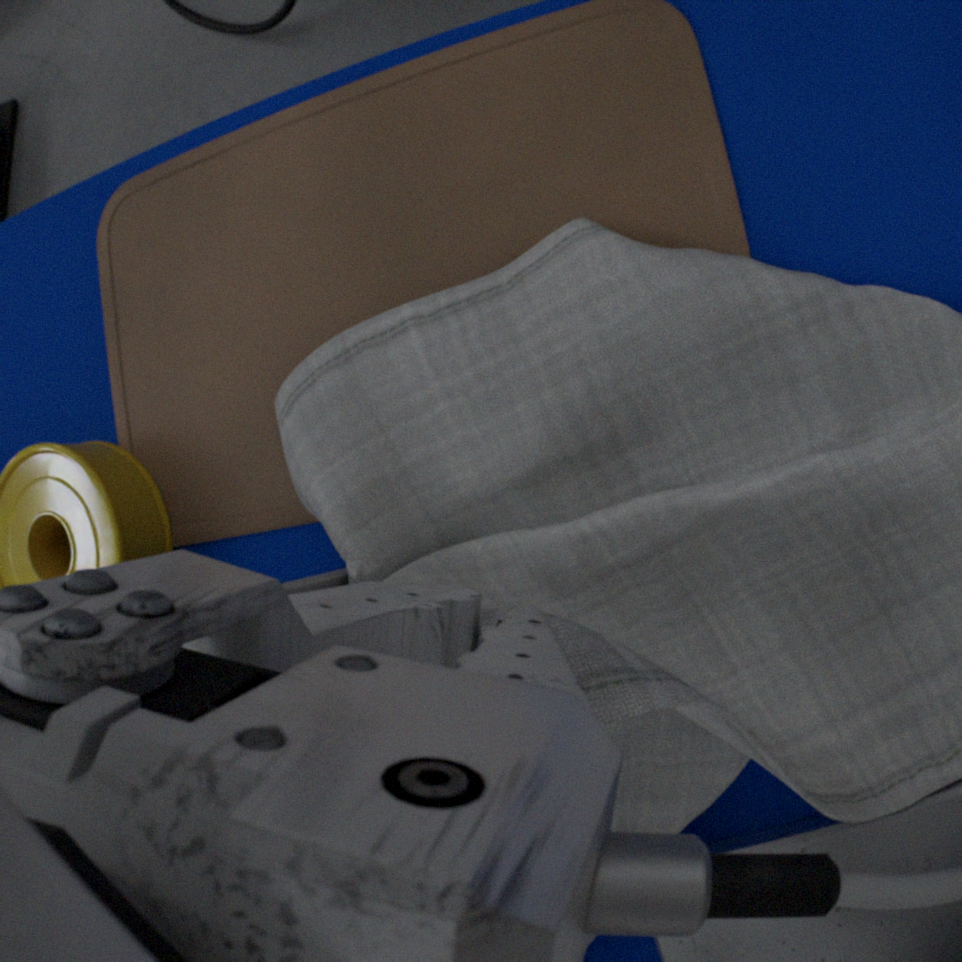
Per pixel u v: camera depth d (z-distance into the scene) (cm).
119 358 29.9
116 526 27.0
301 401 25.1
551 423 22.5
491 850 6.4
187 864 6.7
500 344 23.2
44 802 7.1
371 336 24.9
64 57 38.5
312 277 26.9
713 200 22.5
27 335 31.9
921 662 21.0
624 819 22.9
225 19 34.8
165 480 29.4
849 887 8.8
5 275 32.3
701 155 22.5
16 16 40.0
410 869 6.0
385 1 32.1
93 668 8.4
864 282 21.3
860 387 21.2
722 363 21.7
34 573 28.8
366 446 24.4
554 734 8.4
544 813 7.3
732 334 21.5
